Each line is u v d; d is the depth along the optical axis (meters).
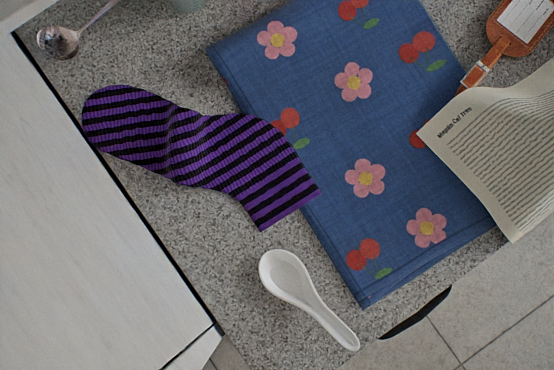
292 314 0.858
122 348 0.339
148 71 0.887
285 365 0.851
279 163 0.868
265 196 0.868
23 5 0.461
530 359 1.729
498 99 0.853
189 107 0.883
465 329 1.734
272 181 0.869
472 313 1.738
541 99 0.863
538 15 0.898
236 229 0.868
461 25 0.903
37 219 0.351
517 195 0.848
